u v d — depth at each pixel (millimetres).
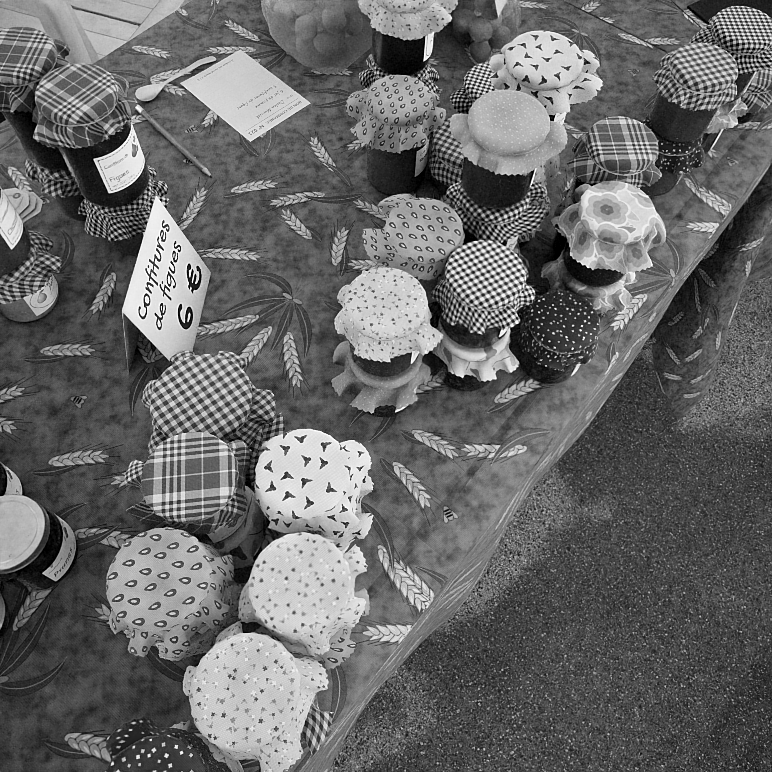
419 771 1261
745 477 1542
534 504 1499
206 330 786
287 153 915
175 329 739
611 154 689
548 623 1387
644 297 825
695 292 1300
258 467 529
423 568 671
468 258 625
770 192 1068
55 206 863
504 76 657
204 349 775
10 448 715
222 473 525
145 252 690
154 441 597
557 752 1282
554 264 752
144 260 687
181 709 608
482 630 1377
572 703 1321
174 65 986
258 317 796
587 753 1282
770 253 1381
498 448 730
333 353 777
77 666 622
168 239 733
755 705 1328
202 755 454
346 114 951
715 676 1350
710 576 1439
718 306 1258
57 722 601
